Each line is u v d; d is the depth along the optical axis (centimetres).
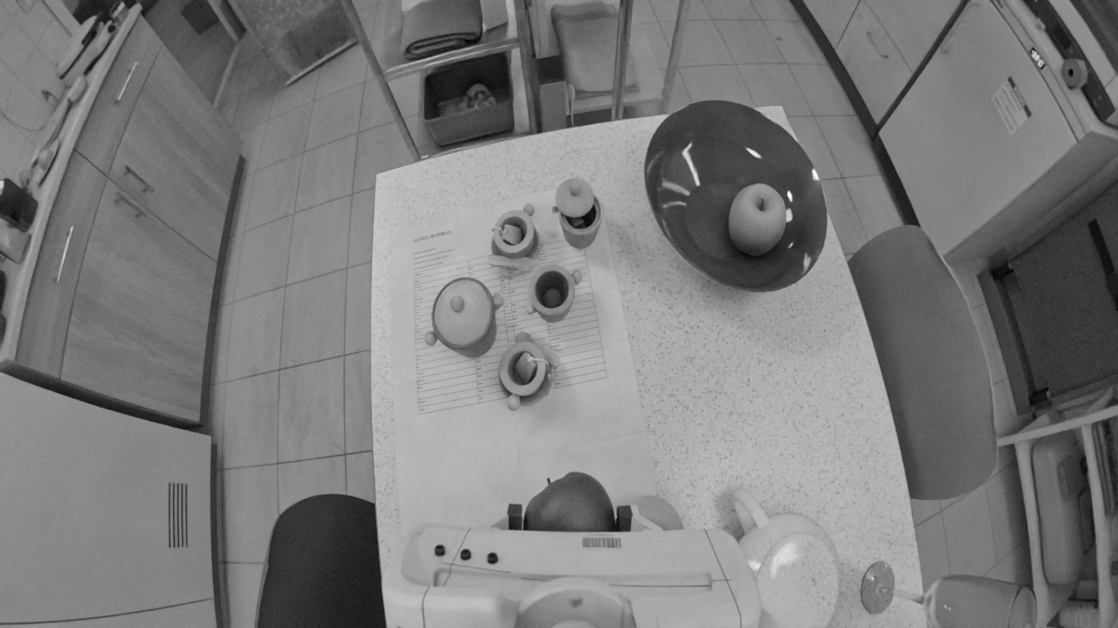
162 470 88.8
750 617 15.1
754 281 45.7
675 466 43.5
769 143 49.2
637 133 56.6
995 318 117.7
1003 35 66.7
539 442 45.0
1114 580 47.2
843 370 45.4
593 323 48.6
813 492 41.6
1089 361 73.5
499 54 131.3
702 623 15.1
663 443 44.3
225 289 139.8
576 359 47.5
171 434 95.0
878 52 121.2
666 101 125.1
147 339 95.0
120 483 72.2
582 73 124.8
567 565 19.1
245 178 156.3
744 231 45.6
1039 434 83.6
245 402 125.6
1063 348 85.9
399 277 51.7
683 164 51.8
